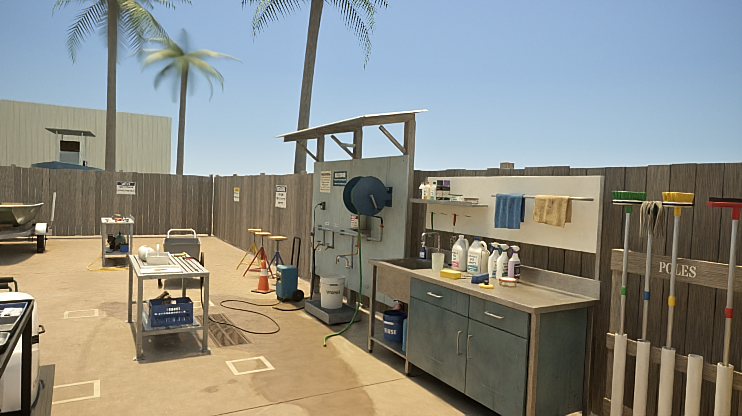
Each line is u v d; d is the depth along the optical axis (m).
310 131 6.313
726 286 2.469
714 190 2.734
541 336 2.958
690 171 2.847
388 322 4.428
